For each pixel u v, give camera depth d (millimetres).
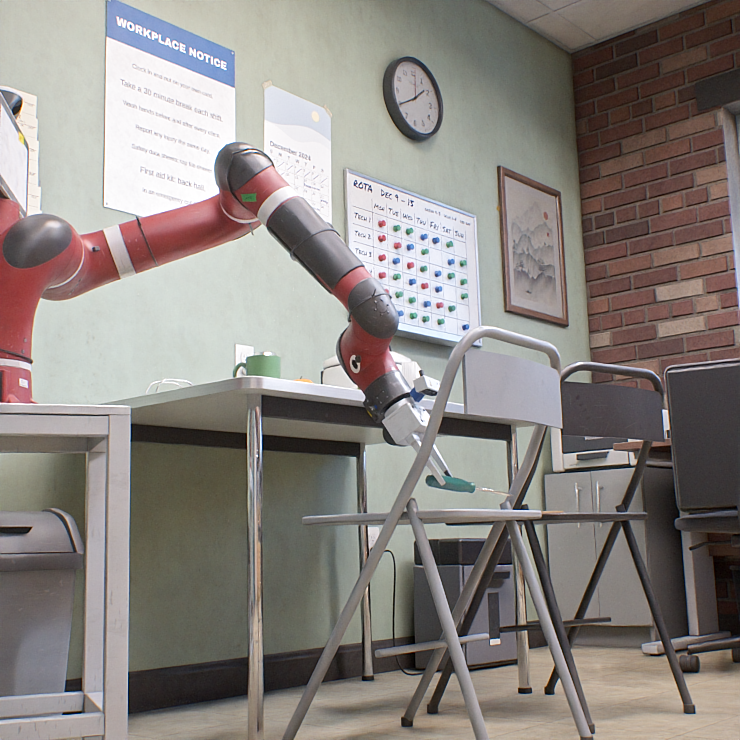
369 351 1965
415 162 3842
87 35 2812
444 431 2660
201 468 2907
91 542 2021
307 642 3119
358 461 3247
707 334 4265
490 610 3380
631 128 4599
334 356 3072
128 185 2843
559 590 4074
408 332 3573
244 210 2079
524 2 4390
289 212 1944
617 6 4444
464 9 4228
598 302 4616
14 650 2093
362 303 1905
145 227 2103
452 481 1945
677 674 2409
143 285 2841
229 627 2906
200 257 3006
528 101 4511
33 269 1857
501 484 3979
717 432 2984
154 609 2728
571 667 2214
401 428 1946
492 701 2652
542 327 4351
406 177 3789
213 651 2853
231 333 3056
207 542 2888
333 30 3590
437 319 3795
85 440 2051
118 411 1783
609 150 4661
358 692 2890
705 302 4284
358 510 3226
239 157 1981
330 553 3241
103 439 1850
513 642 3449
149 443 2786
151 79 2953
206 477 2916
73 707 1962
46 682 2143
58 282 1952
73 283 2017
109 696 1702
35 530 2196
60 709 1953
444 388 1879
